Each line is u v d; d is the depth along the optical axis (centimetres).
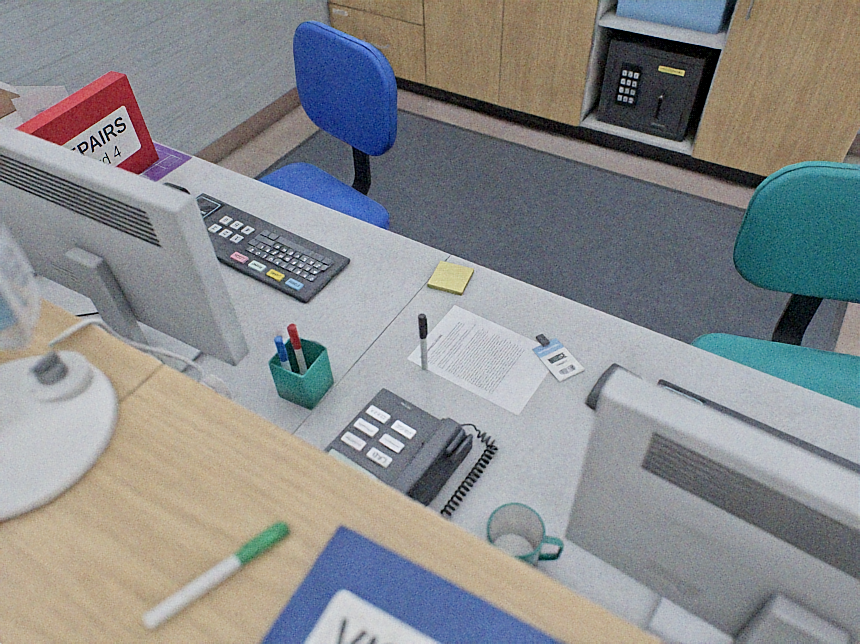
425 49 313.1
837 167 127.1
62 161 96.8
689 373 119.8
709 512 68.2
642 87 275.8
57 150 98.8
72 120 145.7
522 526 96.7
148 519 66.2
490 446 108.8
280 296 136.2
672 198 275.2
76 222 105.2
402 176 291.4
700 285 239.8
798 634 68.3
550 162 295.6
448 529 64.6
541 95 296.0
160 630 59.0
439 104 333.7
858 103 233.8
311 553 63.3
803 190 130.2
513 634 56.2
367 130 181.2
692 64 260.0
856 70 227.9
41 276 142.1
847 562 61.3
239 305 134.7
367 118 178.7
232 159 304.4
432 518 65.4
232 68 290.5
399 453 106.0
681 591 80.9
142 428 73.7
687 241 256.5
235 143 307.6
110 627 59.4
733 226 261.8
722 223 263.3
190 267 96.1
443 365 122.5
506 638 56.0
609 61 276.1
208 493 68.0
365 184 207.0
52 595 61.5
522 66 291.9
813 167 128.2
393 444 106.7
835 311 229.4
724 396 116.2
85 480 69.5
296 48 186.3
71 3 223.0
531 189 282.3
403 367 122.4
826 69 232.2
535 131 314.1
